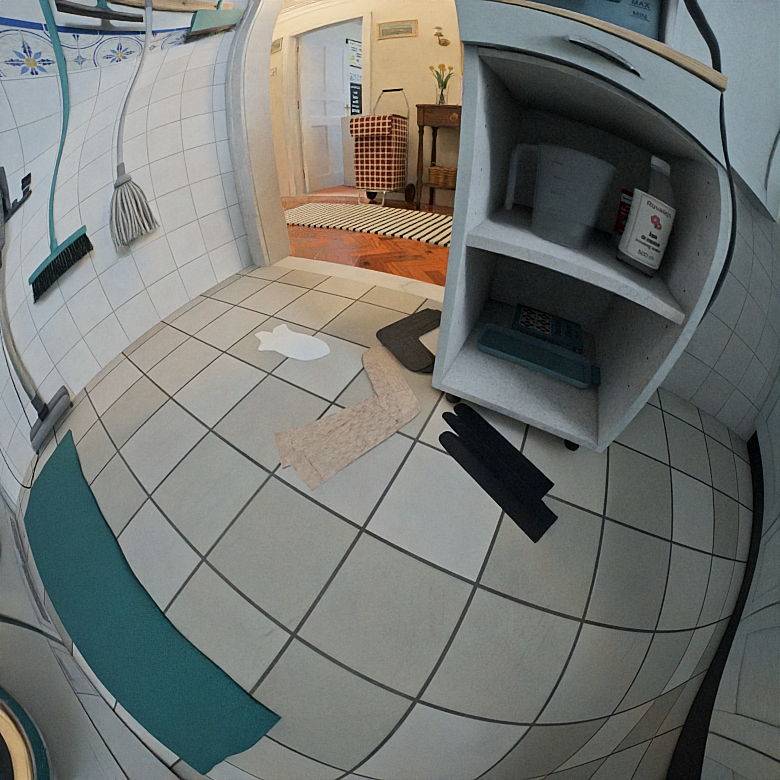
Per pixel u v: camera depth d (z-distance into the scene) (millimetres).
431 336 779
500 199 475
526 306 731
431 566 397
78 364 617
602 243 401
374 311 866
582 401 518
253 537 419
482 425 575
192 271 934
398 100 1502
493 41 114
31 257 241
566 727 163
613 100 127
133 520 408
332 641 319
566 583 359
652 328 344
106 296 646
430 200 1997
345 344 755
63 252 388
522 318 687
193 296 986
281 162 2307
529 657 287
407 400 610
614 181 402
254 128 723
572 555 390
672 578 312
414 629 333
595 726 125
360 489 486
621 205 359
